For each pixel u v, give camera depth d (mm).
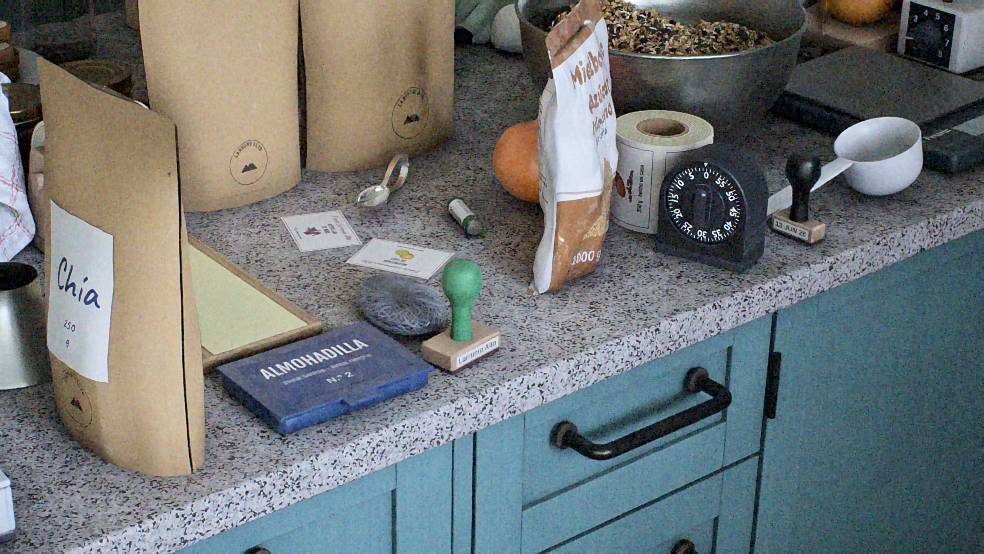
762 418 1530
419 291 1316
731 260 1399
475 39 1885
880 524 1717
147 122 1042
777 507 1582
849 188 1556
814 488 1621
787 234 1460
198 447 1131
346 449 1162
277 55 1476
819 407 1580
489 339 1265
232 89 1453
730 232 1393
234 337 1264
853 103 1660
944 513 1789
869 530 1708
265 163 1495
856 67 1751
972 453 1782
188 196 1480
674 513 1488
